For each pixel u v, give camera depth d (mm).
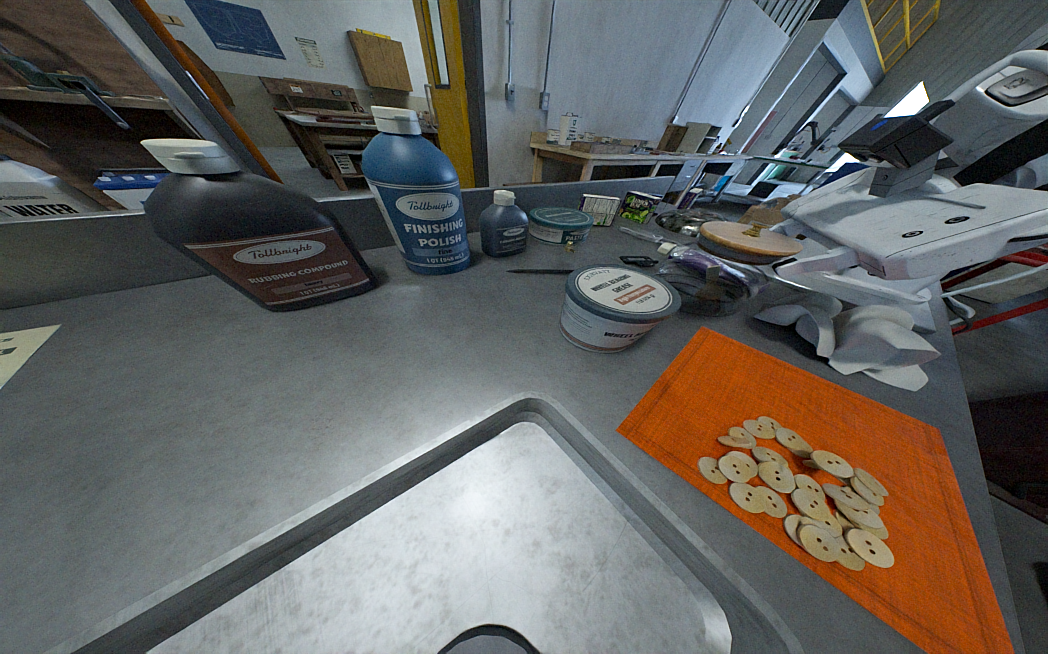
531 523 138
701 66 2608
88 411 164
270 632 103
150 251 247
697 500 156
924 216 176
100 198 1010
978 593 134
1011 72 161
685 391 220
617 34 1894
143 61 969
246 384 189
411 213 251
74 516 126
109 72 838
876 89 6621
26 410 161
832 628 120
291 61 4260
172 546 121
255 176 189
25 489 132
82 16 756
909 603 128
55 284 228
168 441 155
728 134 3997
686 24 2156
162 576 113
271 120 4612
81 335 209
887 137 168
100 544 119
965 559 145
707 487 162
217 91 4044
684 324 299
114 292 253
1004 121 167
